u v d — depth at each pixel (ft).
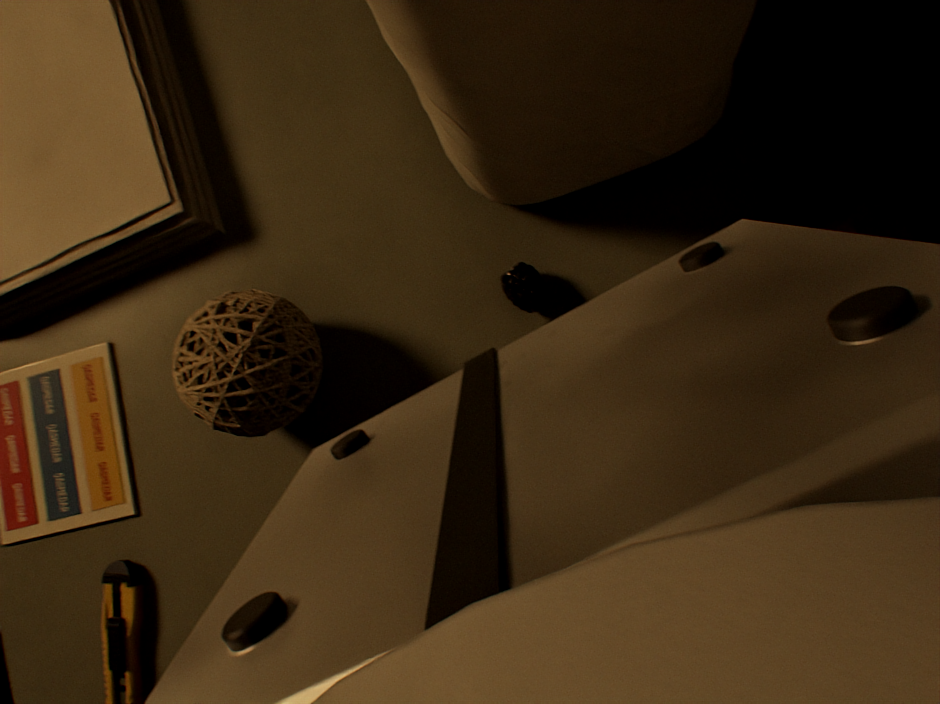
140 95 1.200
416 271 1.157
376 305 1.167
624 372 0.235
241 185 1.239
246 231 1.229
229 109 1.258
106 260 1.214
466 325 1.132
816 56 1.054
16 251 1.219
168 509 1.214
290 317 1.047
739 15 0.717
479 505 0.192
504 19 0.590
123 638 1.178
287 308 1.062
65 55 1.234
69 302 1.293
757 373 0.181
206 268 1.239
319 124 1.218
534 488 0.190
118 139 1.195
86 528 1.245
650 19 0.651
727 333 0.218
